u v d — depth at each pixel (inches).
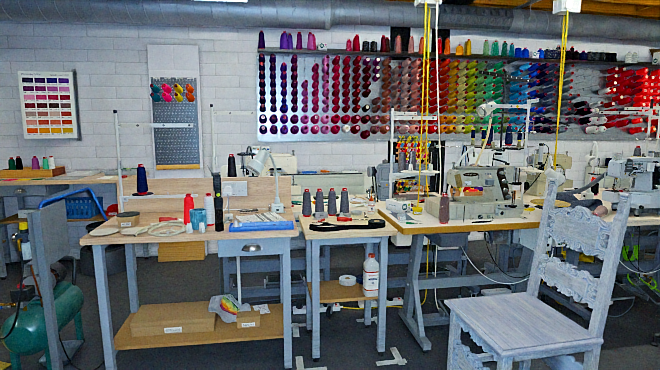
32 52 136.37
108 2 124.52
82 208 142.29
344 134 158.21
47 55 137.35
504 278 102.86
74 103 140.14
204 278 132.93
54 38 136.88
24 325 75.08
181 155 147.56
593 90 173.47
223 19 132.82
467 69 156.29
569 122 169.72
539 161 118.44
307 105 147.39
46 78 135.89
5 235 140.48
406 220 89.06
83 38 138.44
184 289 124.13
